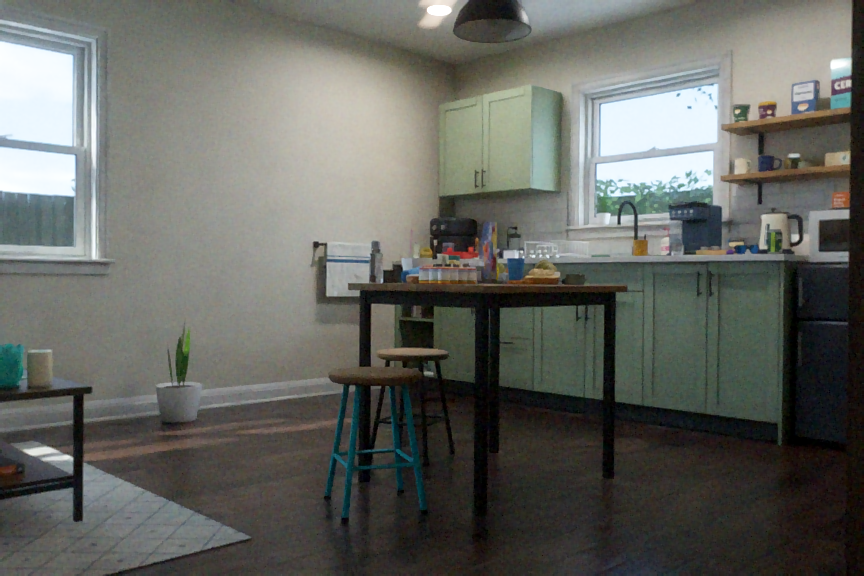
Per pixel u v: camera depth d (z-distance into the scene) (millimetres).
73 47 4274
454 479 3092
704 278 4055
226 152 4800
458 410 4720
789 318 3825
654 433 4059
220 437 3865
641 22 5013
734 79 4581
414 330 5870
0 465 2480
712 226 4400
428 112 5973
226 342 4815
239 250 4870
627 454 3563
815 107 4120
